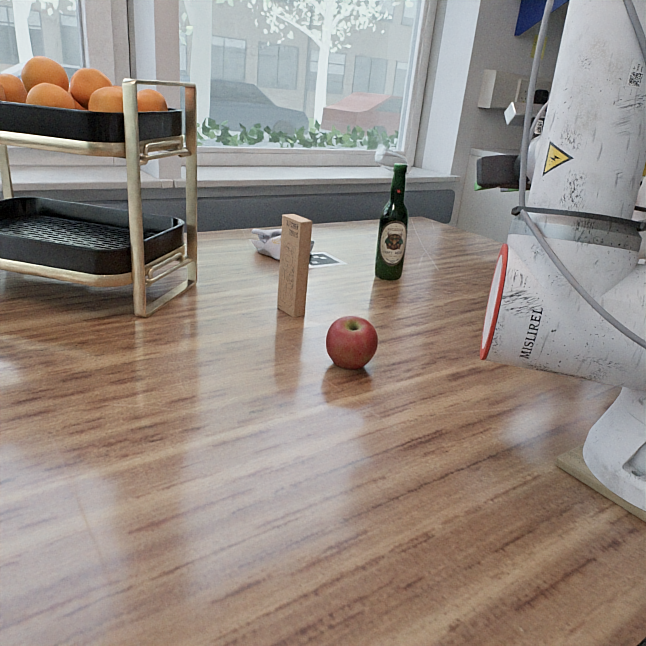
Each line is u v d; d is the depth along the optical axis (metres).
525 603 0.417
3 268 0.813
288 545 0.449
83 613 0.377
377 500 0.508
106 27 1.388
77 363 0.689
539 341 0.490
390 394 0.688
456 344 0.846
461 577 0.435
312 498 0.502
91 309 0.844
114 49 1.434
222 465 0.533
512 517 0.503
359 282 1.076
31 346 0.718
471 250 1.384
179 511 0.473
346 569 0.432
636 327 0.466
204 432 0.580
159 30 1.301
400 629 0.388
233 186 1.524
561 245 0.473
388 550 0.453
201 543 0.443
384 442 0.593
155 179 1.410
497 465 0.573
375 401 0.669
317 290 1.013
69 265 0.787
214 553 0.434
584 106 0.467
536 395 0.720
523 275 0.490
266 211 1.618
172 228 0.907
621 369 0.484
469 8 1.842
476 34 1.846
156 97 0.846
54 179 1.294
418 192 1.947
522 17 1.904
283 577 0.419
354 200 1.787
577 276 0.471
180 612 0.384
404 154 2.125
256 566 0.427
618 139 0.462
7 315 0.797
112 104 0.730
